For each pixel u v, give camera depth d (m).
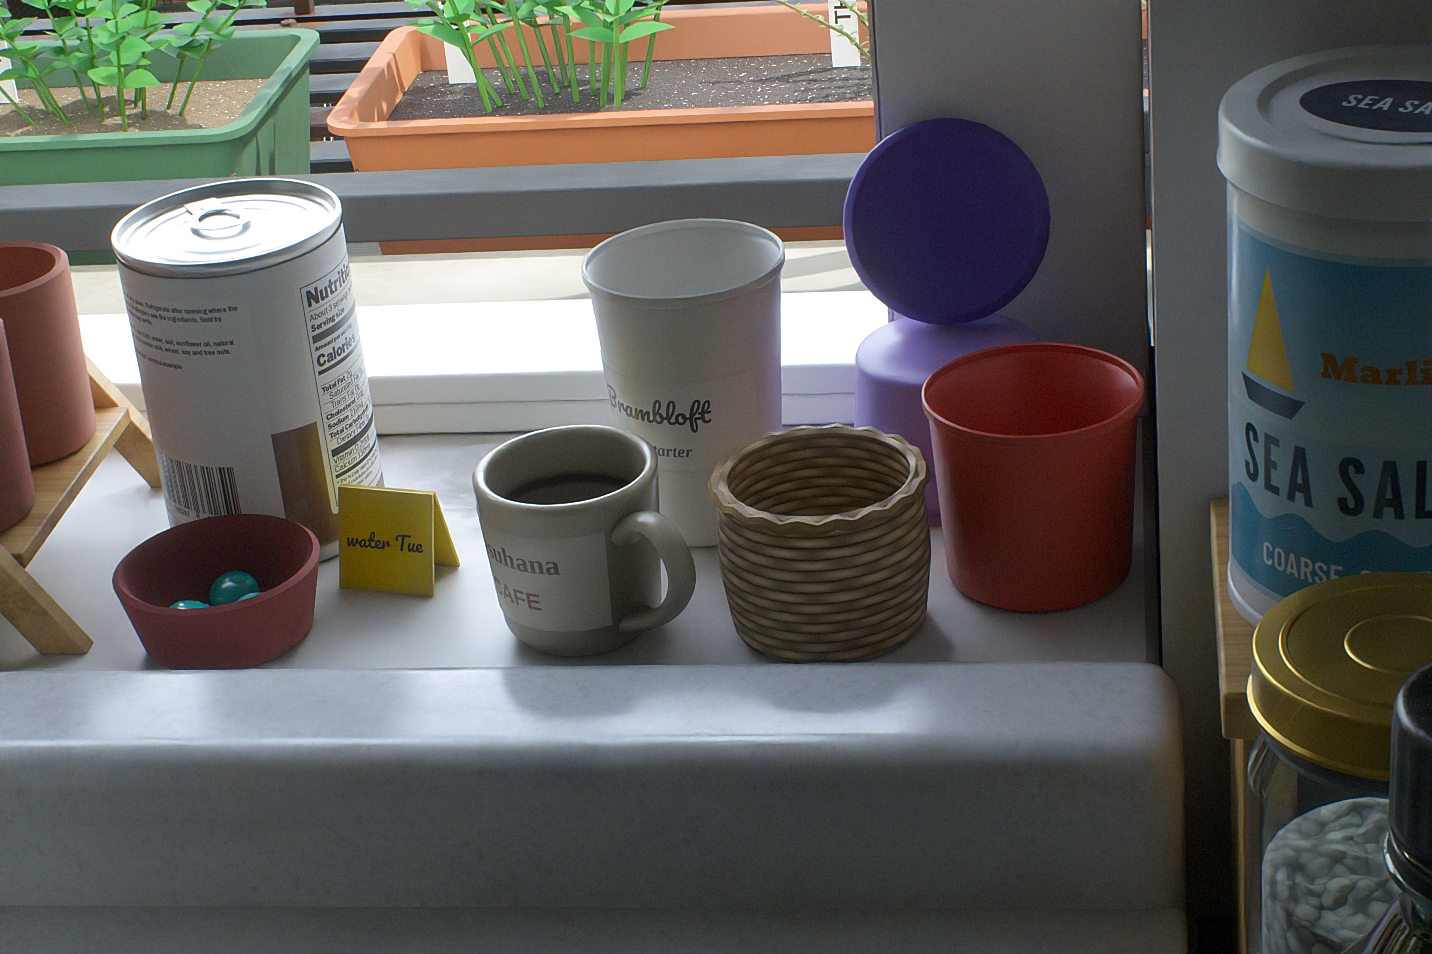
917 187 0.923
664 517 0.831
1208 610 0.809
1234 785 0.778
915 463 0.841
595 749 0.779
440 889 0.800
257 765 0.792
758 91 1.385
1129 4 0.904
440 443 1.006
